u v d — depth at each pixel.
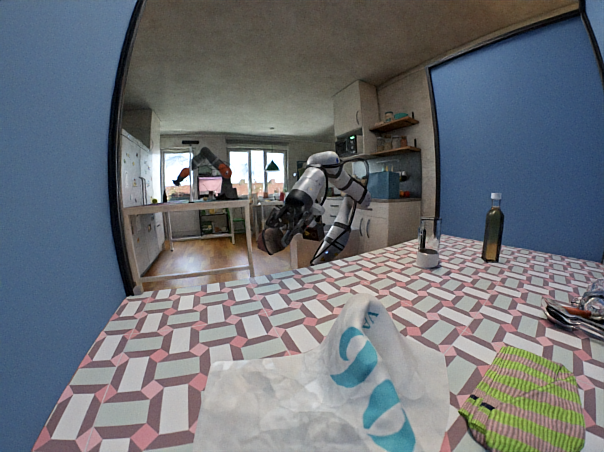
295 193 0.519
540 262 0.388
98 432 0.072
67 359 0.116
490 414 0.090
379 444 0.078
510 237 0.575
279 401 0.155
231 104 2.770
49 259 0.131
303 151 5.321
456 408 0.118
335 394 0.142
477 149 0.672
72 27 0.109
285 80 2.209
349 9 1.070
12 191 0.082
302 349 0.241
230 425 0.121
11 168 0.079
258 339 0.260
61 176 0.160
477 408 0.105
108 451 0.061
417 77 1.768
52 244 0.139
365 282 0.446
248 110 3.086
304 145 5.316
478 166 0.680
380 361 0.138
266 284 0.451
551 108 0.370
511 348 0.148
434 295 0.349
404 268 0.509
